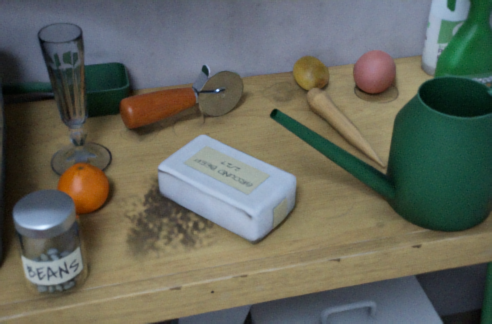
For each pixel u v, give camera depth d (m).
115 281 0.745
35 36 0.971
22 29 0.961
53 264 0.697
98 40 0.995
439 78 0.804
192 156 0.831
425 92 0.818
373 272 0.801
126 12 0.981
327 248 0.786
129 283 0.742
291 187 0.799
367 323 1.250
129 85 1.047
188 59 1.046
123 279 0.747
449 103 0.846
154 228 0.809
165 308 0.754
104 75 1.023
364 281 0.807
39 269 0.699
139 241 0.790
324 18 1.061
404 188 0.800
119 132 0.959
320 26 1.067
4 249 0.782
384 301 1.291
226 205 0.777
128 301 0.735
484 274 1.509
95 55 1.007
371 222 0.820
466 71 0.936
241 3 1.015
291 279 0.776
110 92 0.961
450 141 0.746
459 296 1.532
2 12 0.942
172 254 0.776
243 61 1.070
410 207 0.805
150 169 0.896
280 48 1.072
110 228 0.809
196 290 0.750
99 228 0.809
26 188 0.864
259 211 0.761
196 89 0.942
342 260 0.778
